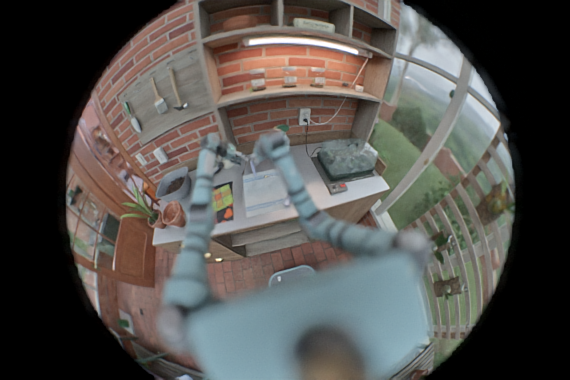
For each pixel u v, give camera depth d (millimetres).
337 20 228
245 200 733
